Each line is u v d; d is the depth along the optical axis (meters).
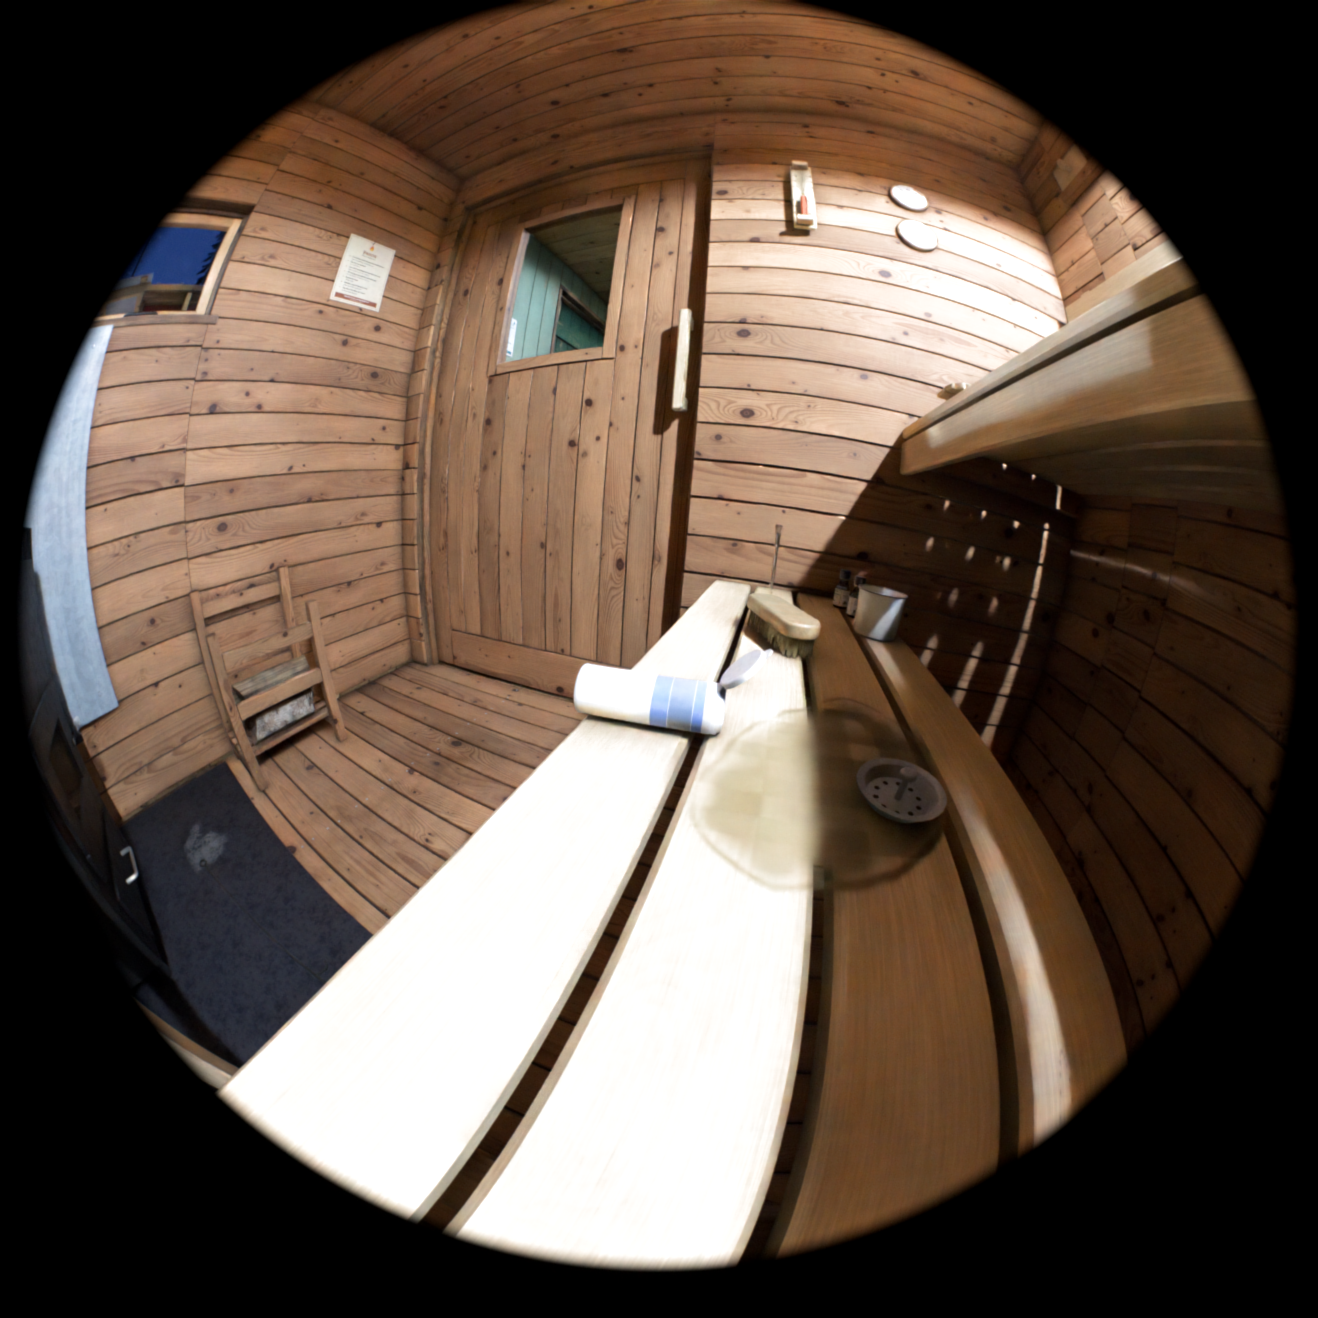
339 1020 0.063
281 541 0.785
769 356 0.785
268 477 0.687
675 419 0.960
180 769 0.450
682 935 0.146
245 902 0.319
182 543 0.457
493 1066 0.071
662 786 0.257
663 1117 0.060
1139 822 0.269
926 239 0.509
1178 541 0.252
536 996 0.107
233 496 0.589
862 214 0.549
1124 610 0.436
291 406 0.680
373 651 1.219
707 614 0.667
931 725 0.338
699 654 0.490
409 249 0.778
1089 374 0.140
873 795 0.241
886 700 0.392
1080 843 0.423
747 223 0.659
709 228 0.720
